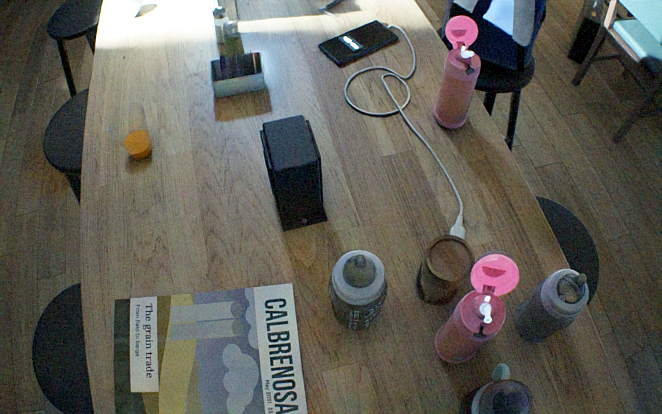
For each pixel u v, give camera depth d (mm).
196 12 1000
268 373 601
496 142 801
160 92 866
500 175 766
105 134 816
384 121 822
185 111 839
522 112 2099
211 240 706
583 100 2159
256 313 644
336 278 540
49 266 1695
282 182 634
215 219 724
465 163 777
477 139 804
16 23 2640
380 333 635
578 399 574
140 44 948
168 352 611
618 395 571
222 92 840
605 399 570
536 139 2017
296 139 637
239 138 804
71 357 864
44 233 1773
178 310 643
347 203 738
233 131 812
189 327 631
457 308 512
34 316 1581
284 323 637
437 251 595
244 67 828
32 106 2170
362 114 830
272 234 711
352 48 906
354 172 767
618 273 1680
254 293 659
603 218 1810
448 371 606
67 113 1214
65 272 1686
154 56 924
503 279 499
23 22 2633
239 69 876
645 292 1632
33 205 1844
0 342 1511
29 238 1759
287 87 864
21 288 1639
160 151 792
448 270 581
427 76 881
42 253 1724
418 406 582
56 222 1800
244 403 579
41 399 1411
